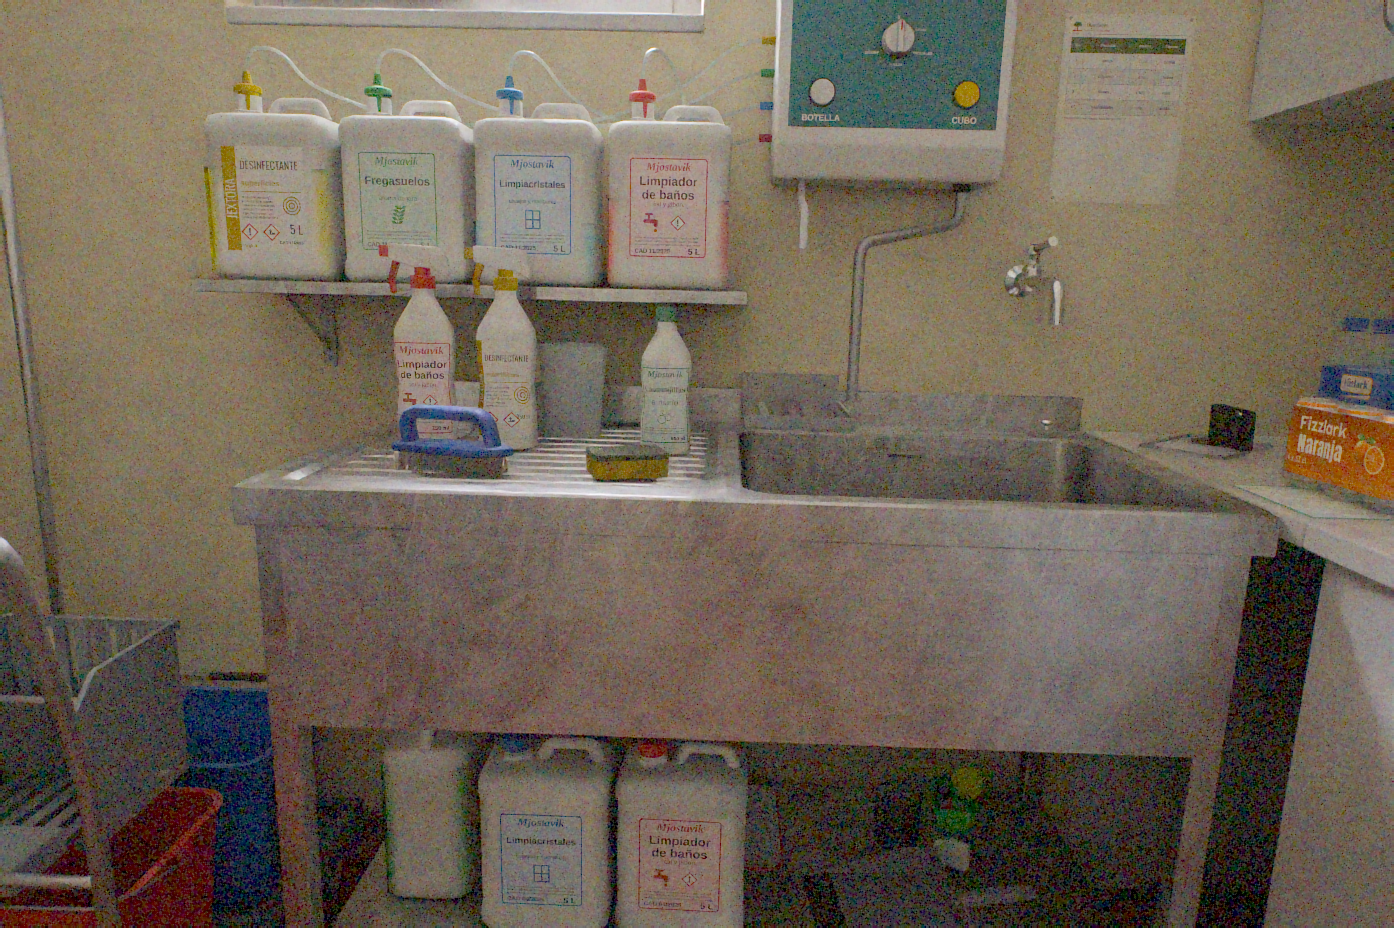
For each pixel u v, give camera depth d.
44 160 1.550
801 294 1.558
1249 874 1.727
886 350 1.573
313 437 1.633
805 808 1.636
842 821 1.599
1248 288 1.535
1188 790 1.096
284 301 1.586
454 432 1.302
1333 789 0.963
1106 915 1.374
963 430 1.561
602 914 1.304
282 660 1.095
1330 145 1.485
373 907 1.352
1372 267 1.522
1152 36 1.458
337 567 1.052
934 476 1.509
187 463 1.650
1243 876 1.728
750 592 1.044
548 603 1.054
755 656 1.059
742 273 1.554
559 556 1.042
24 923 1.058
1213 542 1.010
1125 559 1.023
